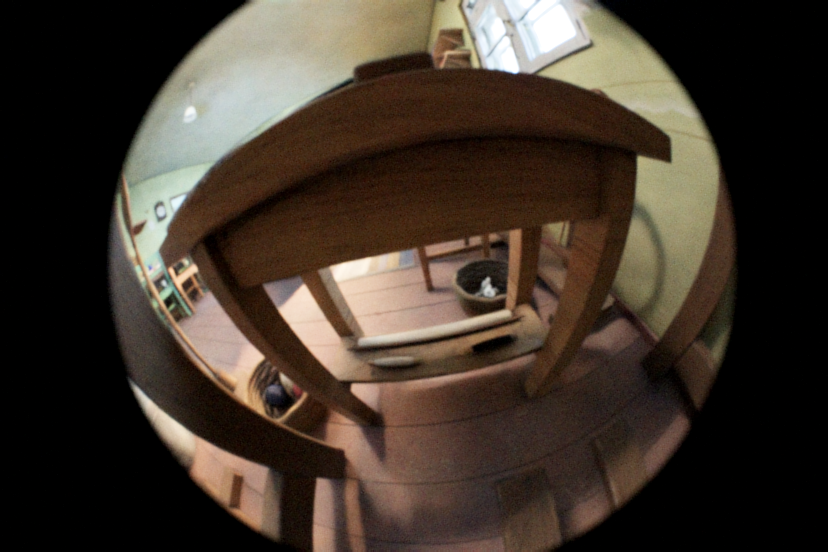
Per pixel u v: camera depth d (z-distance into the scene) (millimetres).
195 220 67
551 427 239
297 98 2054
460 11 511
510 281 386
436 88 55
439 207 116
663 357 153
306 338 629
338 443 286
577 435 194
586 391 270
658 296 245
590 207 117
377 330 624
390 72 55
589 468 111
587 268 150
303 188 102
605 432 94
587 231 142
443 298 709
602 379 271
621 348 305
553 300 560
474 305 520
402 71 55
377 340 354
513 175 107
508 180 108
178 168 1181
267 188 70
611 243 120
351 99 55
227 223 109
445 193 112
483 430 287
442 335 344
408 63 53
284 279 1181
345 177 103
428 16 866
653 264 265
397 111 60
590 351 352
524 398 324
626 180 89
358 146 66
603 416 195
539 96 54
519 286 354
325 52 1168
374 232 122
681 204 132
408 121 62
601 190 109
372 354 342
